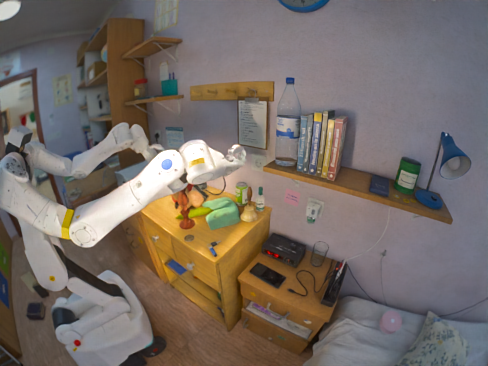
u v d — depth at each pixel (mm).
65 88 1697
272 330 849
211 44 874
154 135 1405
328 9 519
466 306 424
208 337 991
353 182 594
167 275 1253
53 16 840
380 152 628
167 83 1016
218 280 757
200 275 829
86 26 1483
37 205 300
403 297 707
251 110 851
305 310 633
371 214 725
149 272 1449
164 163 446
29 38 885
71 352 445
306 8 537
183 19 902
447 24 256
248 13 699
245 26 737
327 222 869
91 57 1392
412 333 501
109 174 1454
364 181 600
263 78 800
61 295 999
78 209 411
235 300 959
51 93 1543
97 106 1662
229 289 860
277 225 1055
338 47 572
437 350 296
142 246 1231
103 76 1202
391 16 394
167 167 443
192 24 885
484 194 357
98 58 1464
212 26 826
